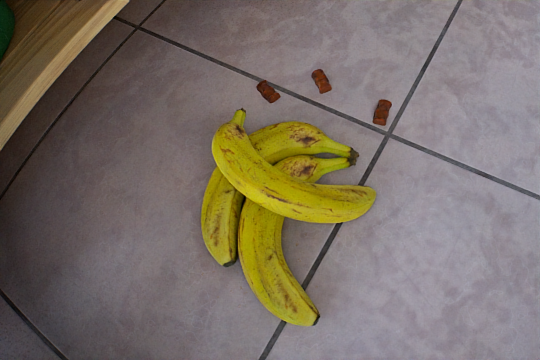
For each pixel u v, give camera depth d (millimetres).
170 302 321
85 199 367
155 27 488
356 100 431
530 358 298
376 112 417
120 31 486
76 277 325
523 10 504
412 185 382
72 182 376
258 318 318
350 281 336
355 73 449
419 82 444
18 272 320
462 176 387
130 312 313
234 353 301
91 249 341
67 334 295
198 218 362
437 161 395
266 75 448
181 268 337
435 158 397
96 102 429
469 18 495
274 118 419
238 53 464
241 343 306
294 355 303
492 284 333
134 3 513
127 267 335
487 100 432
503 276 337
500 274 338
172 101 430
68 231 348
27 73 300
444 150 401
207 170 388
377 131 412
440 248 351
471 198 375
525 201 373
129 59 461
